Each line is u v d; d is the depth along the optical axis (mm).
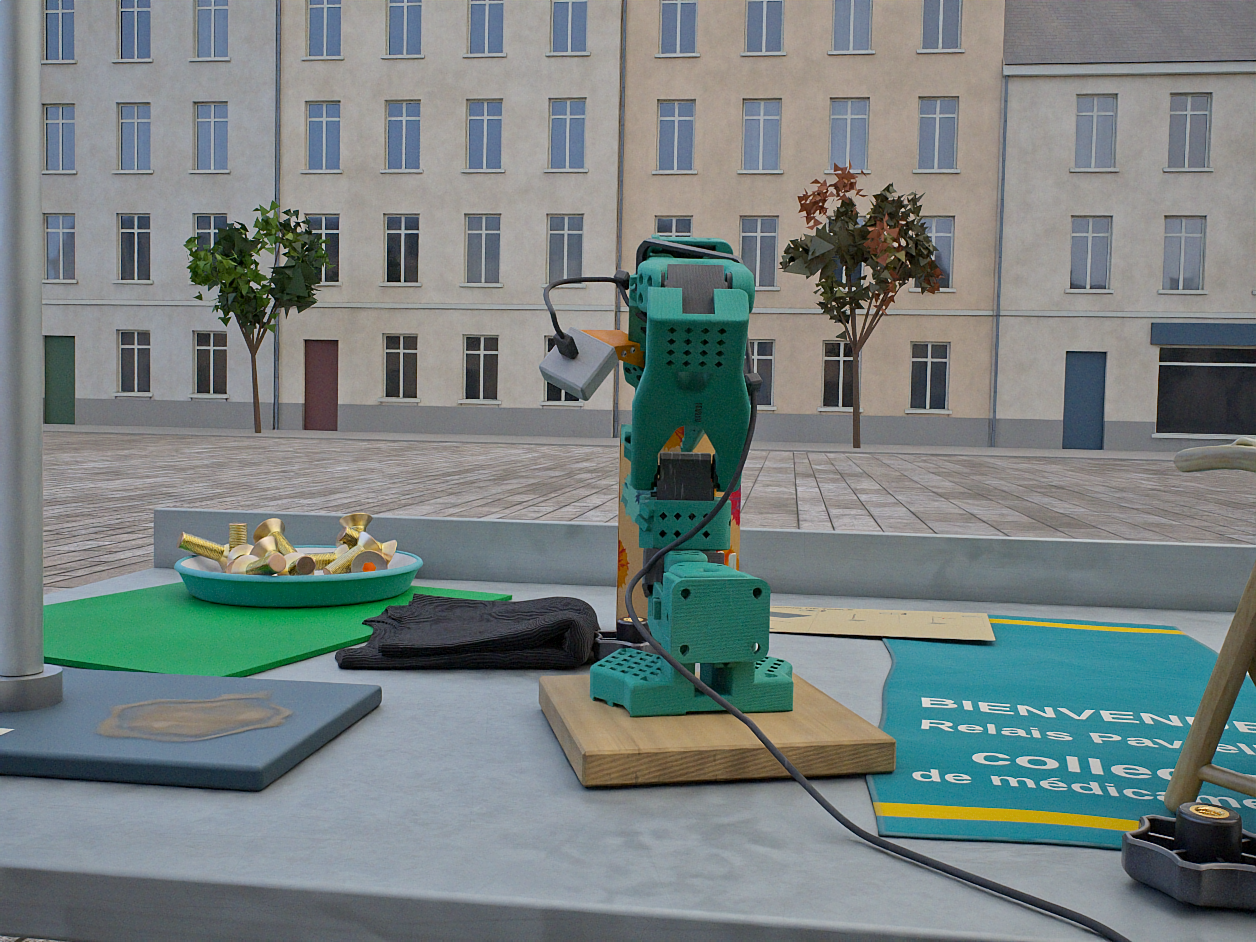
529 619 882
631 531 906
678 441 867
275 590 953
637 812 513
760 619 599
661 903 420
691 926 413
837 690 744
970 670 806
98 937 442
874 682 768
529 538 1160
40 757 541
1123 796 546
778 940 409
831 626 947
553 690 651
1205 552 1079
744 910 416
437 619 889
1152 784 565
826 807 499
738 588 596
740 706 608
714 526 676
